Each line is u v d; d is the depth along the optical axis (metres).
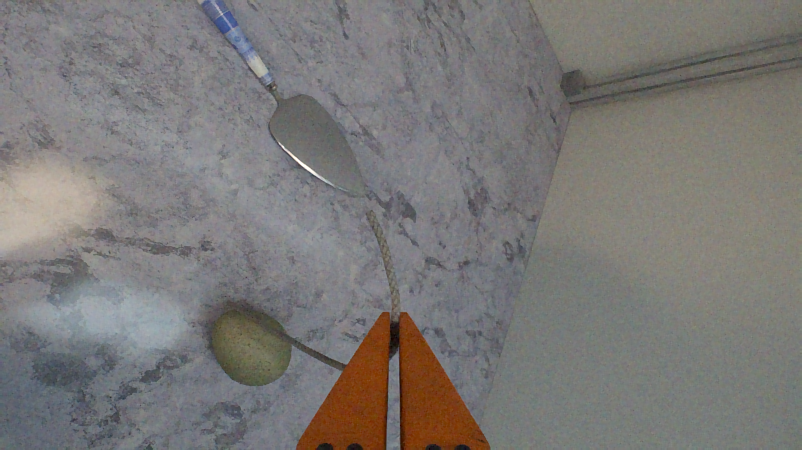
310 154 0.397
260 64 0.359
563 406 0.582
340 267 0.443
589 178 0.764
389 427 0.501
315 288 0.420
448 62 0.574
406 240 0.518
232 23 0.338
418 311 0.536
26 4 0.260
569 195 0.773
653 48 0.731
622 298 0.610
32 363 0.264
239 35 0.343
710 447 0.461
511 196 0.708
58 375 0.274
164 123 0.317
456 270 0.595
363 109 0.463
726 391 0.478
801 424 0.426
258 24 0.371
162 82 0.316
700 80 0.708
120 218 0.298
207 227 0.342
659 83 0.746
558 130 0.844
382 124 0.485
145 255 0.309
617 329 0.591
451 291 0.587
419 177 0.534
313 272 0.418
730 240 0.559
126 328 0.301
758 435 0.441
